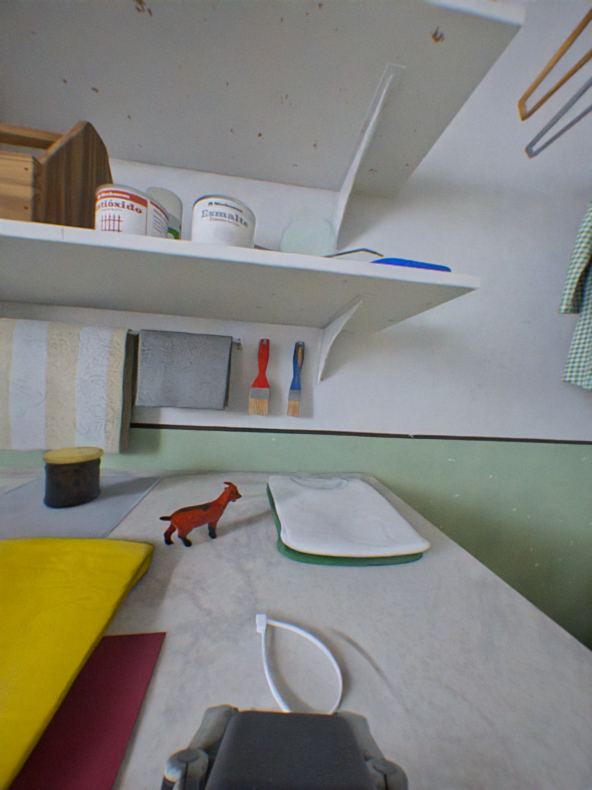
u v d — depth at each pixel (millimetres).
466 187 592
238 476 560
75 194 335
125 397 531
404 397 628
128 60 350
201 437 584
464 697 175
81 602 212
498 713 167
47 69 365
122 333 490
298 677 181
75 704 158
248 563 292
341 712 100
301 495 419
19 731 135
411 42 315
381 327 549
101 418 497
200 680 176
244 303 438
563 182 616
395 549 291
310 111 401
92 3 298
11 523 339
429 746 150
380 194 562
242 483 523
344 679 181
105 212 300
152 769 135
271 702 166
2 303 514
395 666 192
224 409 534
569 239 633
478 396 650
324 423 613
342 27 305
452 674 189
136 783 130
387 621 229
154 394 502
